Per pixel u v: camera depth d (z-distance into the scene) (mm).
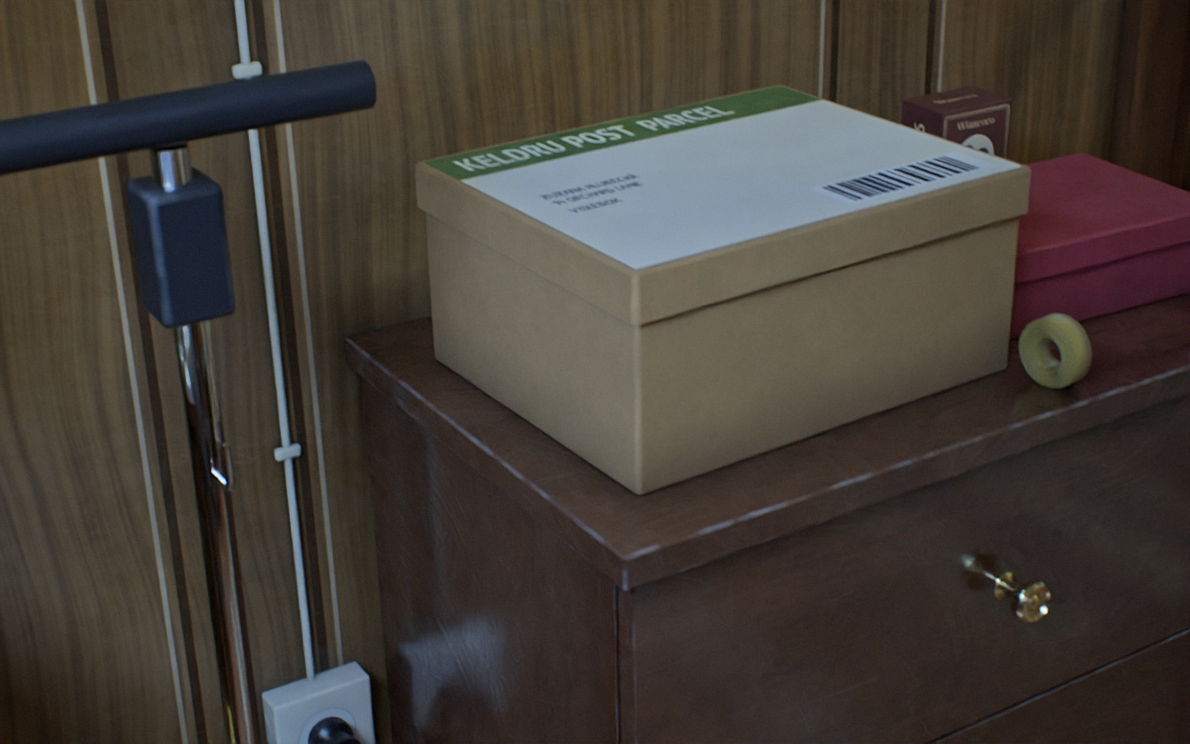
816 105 1326
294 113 985
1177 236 1327
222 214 974
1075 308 1309
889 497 1122
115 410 1265
